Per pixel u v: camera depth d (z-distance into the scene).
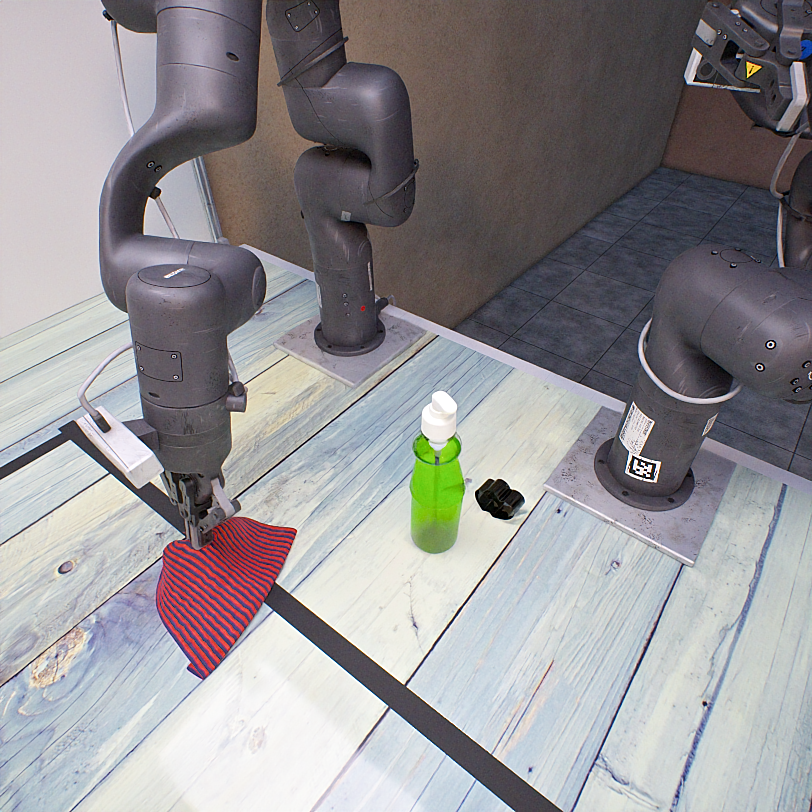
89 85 0.922
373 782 0.474
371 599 0.601
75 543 0.656
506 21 1.909
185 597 0.576
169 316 0.411
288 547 0.644
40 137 0.896
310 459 0.755
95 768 0.483
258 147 1.337
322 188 0.735
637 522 0.662
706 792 0.467
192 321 0.420
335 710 0.518
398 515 0.685
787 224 0.693
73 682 0.537
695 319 0.511
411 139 0.701
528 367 0.910
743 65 0.337
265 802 0.464
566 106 2.541
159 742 0.498
